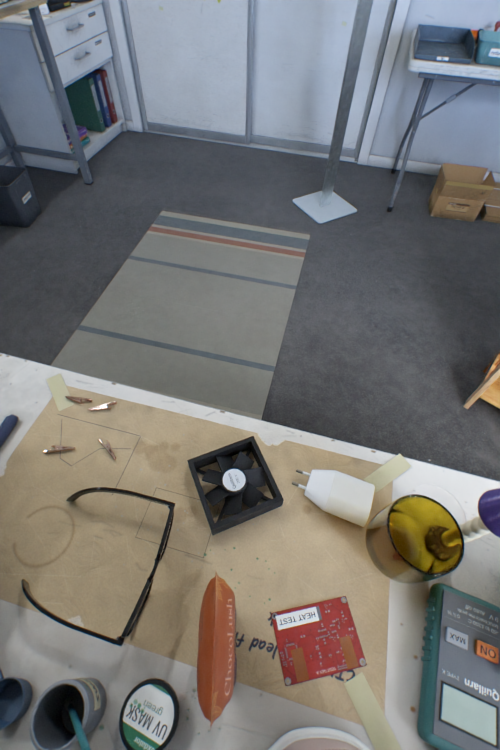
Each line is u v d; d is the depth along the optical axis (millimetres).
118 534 441
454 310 1808
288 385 1526
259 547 435
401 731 345
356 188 2486
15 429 521
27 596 374
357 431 1407
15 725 343
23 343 1632
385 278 1940
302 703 354
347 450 512
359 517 431
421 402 1490
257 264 1983
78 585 409
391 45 2155
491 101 2239
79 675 365
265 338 1672
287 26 2274
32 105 2246
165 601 402
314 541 440
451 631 366
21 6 1666
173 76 2617
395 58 2207
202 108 2726
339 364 1596
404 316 1777
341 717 349
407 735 344
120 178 2505
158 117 2859
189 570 420
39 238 2089
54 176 2504
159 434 519
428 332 1718
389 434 1402
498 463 1341
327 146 2722
